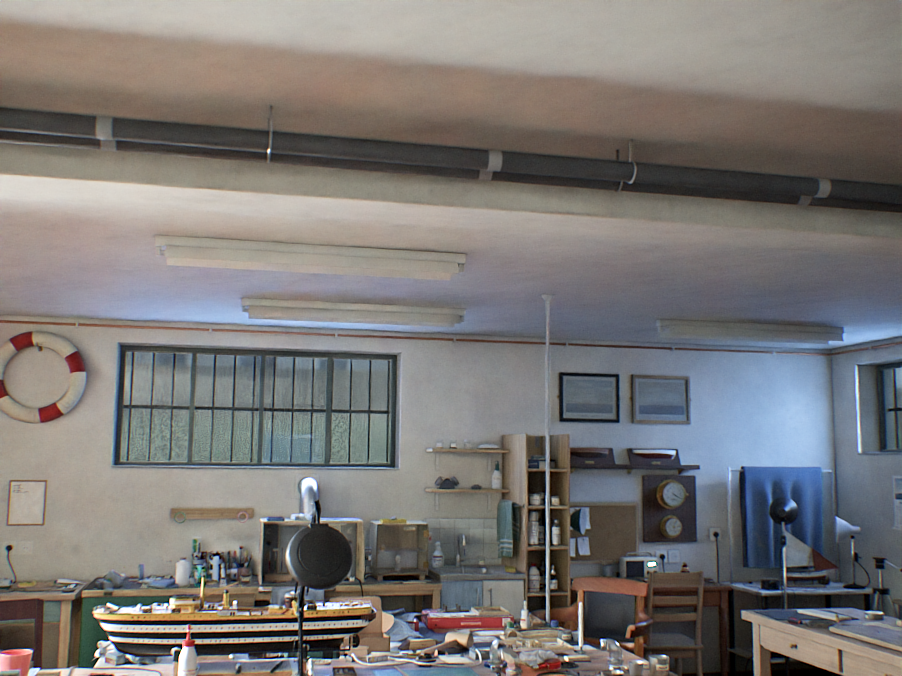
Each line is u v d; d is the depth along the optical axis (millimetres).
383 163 2520
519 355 6704
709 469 6932
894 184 3008
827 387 7228
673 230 2914
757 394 7089
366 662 3686
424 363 6543
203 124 2535
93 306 5597
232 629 3335
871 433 6949
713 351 7048
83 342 6058
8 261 4338
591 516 6665
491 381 6636
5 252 4149
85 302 5457
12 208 3414
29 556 5845
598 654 3890
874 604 6055
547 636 4334
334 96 2330
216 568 5746
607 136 2593
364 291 5004
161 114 2465
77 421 5996
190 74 2207
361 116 2463
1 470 5865
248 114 2458
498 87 2263
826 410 7204
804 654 4362
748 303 5247
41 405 5959
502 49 2055
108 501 5983
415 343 6545
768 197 2776
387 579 5945
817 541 6896
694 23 1925
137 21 1943
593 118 2459
